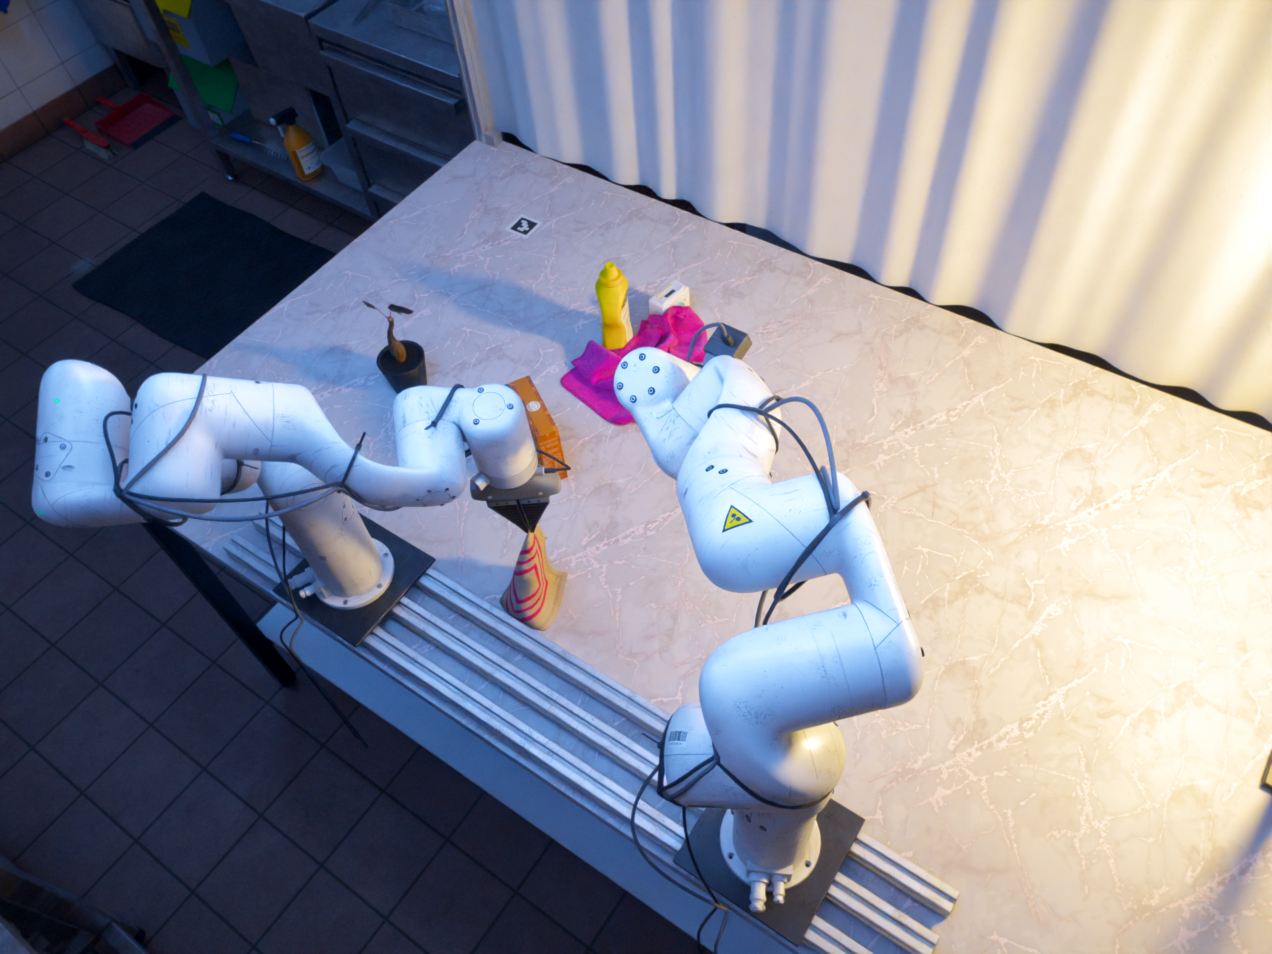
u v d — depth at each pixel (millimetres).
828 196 1804
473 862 2170
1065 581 1472
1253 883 1213
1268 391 1595
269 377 1819
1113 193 1493
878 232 1798
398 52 2527
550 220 2037
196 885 2178
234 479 1187
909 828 1274
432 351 1834
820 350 1777
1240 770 1294
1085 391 1684
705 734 892
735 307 1855
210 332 3203
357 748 2342
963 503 1564
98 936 1990
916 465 1614
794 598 1482
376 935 2094
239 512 1639
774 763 742
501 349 1826
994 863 1243
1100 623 1428
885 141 1662
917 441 1643
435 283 1944
